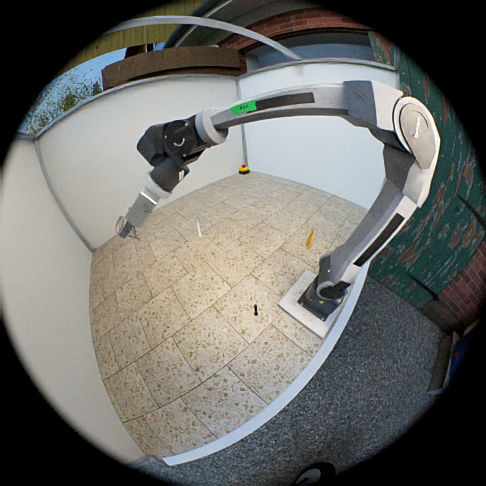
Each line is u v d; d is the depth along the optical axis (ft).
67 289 0.907
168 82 1.468
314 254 1.568
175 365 0.859
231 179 3.584
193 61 1.683
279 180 3.263
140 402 0.538
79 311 0.949
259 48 1.750
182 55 1.436
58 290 0.728
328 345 0.875
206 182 3.452
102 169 1.648
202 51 1.542
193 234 2.060
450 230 0.903
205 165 3.181
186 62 1.631
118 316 1.159
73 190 1.352
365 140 1.495
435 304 1.451
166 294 1.375
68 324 0.645
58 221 1.109
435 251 1.413
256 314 1.142
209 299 1.313
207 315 1.196
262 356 0.904
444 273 1.183
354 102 0.210
